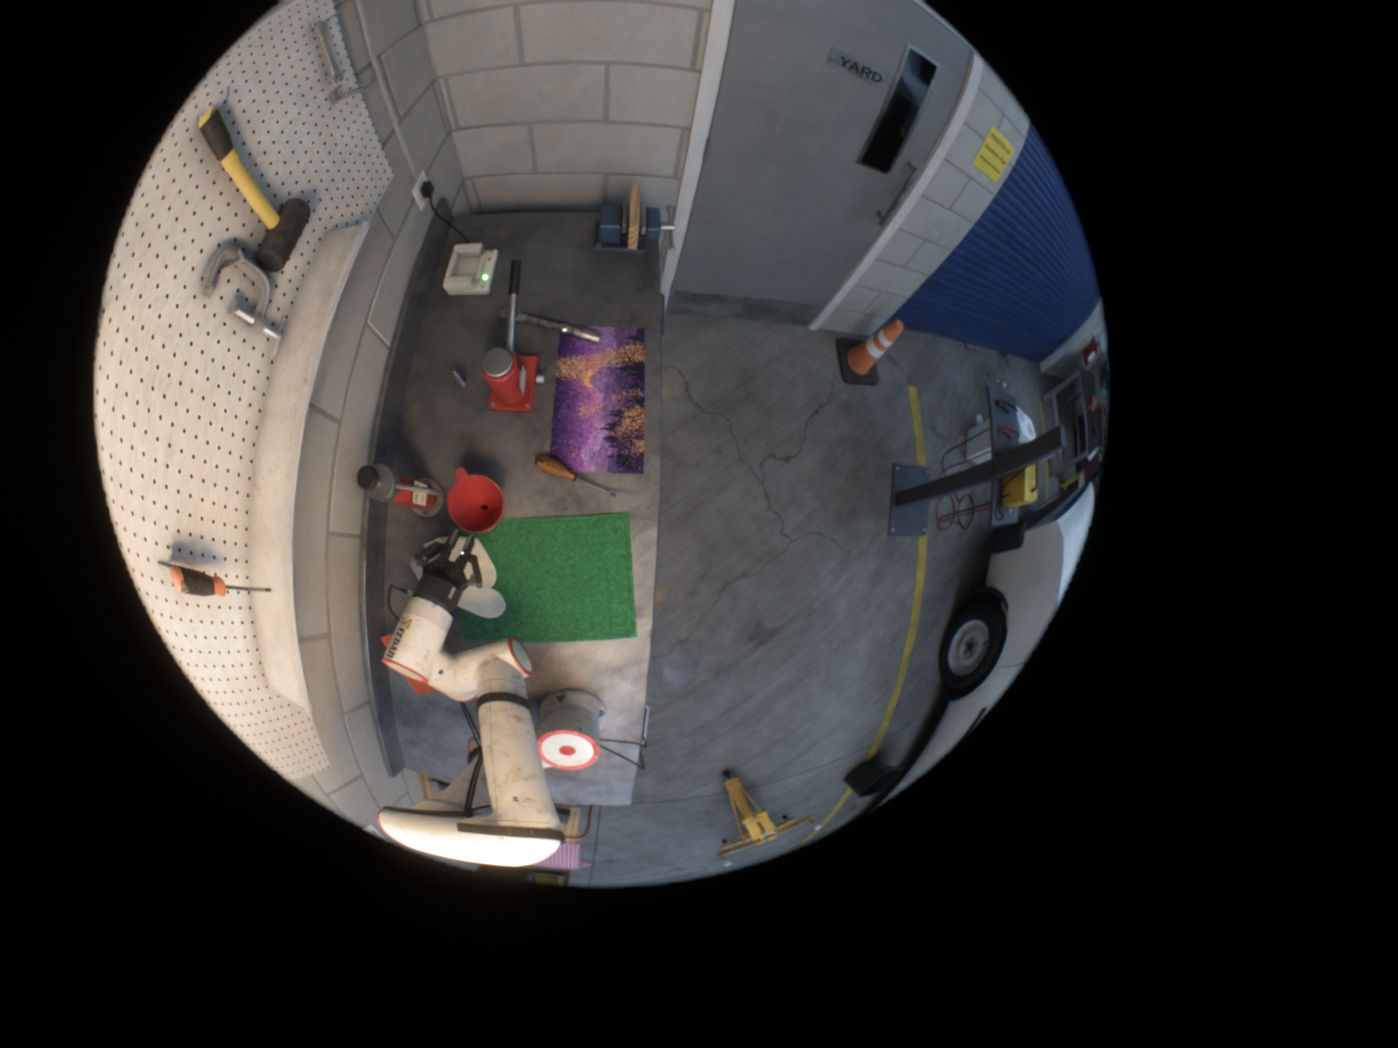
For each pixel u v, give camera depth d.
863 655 1.418
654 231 1.036
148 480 0.177
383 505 0.842
